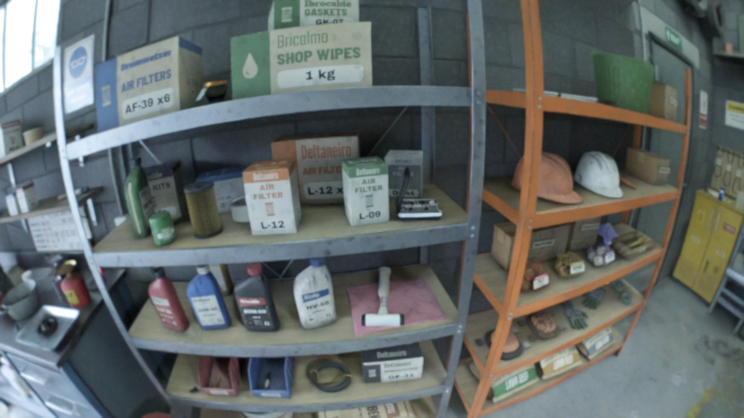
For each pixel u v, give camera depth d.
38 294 0.712
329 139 0.908
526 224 0.834
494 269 1.194
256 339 0.854
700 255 1.572
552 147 1.245
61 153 0.506
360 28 0.646
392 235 0.770
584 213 0.878
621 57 0.817
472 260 0.837
